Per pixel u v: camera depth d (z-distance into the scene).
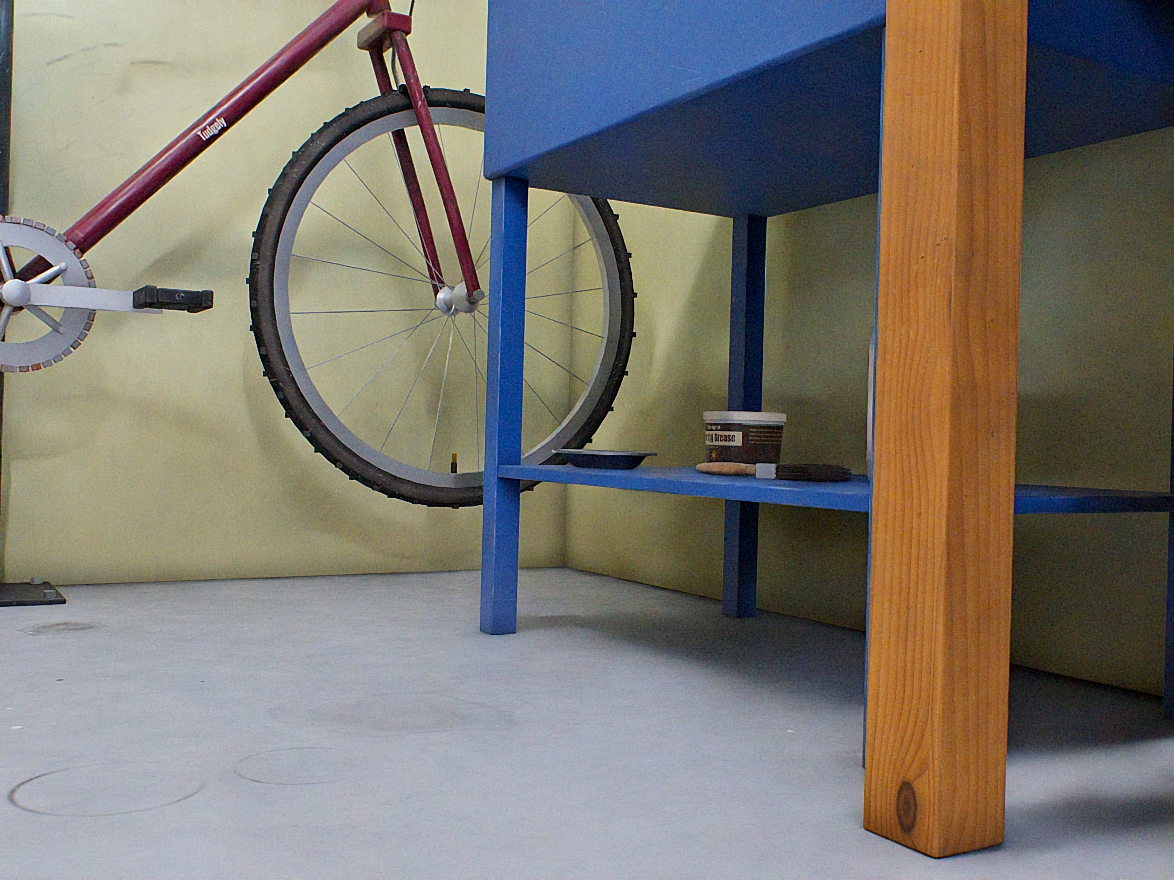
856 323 1.615
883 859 0.718
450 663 1.293
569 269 2.287
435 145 1.715
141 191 1.550
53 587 1.744
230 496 1.958
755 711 1.103
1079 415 1.309
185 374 1.918
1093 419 1.294
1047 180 1.353
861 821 0.790
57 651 1.298
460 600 1.784
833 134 1.238
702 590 1.903
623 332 1.944
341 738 0.965
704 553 1.901
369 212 2.075
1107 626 1.274
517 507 1.496
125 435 1.872
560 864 0.695
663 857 0.711
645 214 2.072
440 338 2.149
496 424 1.481
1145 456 1.240
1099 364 1.289
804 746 0.981
